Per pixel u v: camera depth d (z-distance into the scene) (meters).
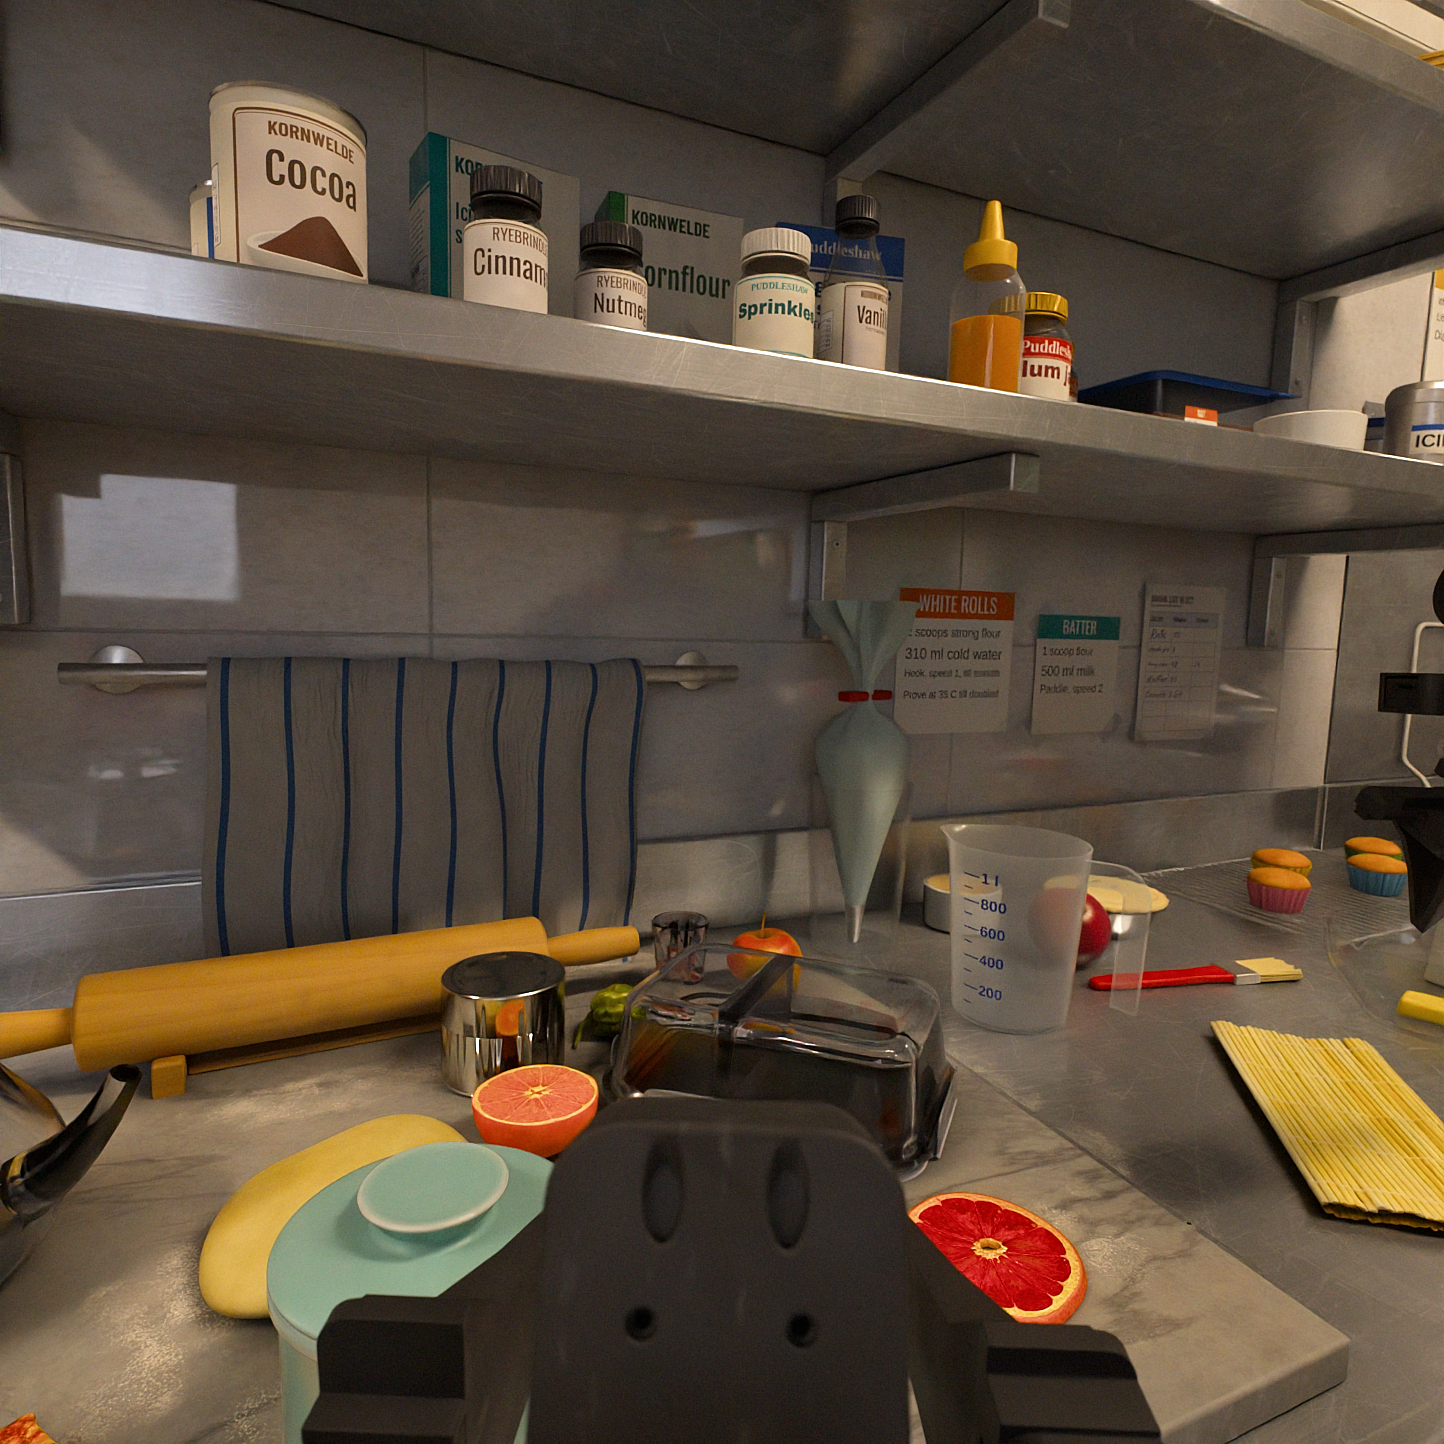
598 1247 0.116
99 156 0.700
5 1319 0.396
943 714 1.096
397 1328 0.178
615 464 0.832
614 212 0.775
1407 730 1.482
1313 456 0.813
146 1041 0.574
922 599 1.064
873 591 1.040
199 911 0.770
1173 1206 0.532
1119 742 1.232
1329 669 1.404
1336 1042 0.728
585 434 0.695
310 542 0.791
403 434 0.717
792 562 0.992
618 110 0.859
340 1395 0.181
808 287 0.648
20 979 0.722
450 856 0.798
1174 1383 0.381
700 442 0.714
